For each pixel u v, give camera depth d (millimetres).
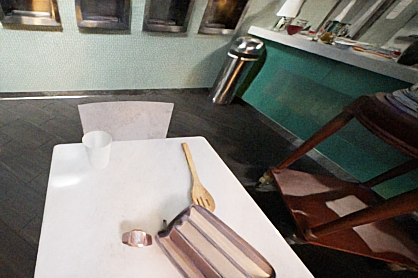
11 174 1377
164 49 2131
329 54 1499
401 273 1076
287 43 1786
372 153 1403
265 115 2216
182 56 2246
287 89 1925
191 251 292
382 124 677
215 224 319
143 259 328
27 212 1169
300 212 1035
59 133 1782
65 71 2083
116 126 767
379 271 1075
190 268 292
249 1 1918
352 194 1165
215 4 2091
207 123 2136
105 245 340
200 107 2417
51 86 2185
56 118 1966
